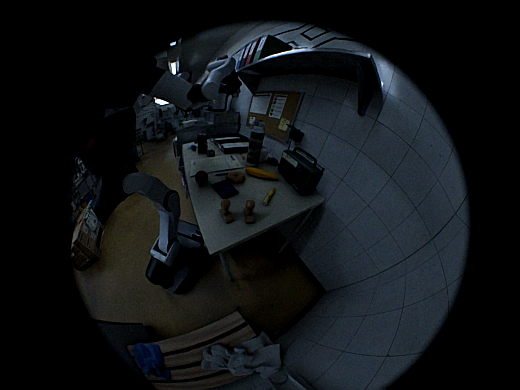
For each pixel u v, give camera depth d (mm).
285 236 1171
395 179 287
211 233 335
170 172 1573
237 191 461
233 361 244
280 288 958
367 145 335
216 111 784
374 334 160
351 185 501
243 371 212
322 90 315
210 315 671
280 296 911
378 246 454
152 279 440
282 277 1027
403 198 277
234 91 326
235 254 1061
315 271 974
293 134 571
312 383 104
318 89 325
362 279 580
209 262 946
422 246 205
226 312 726
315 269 966
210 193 436
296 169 524
